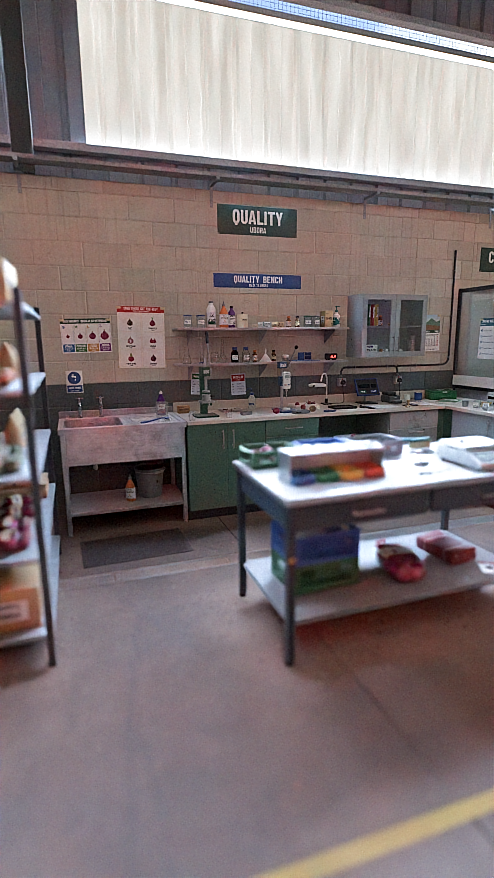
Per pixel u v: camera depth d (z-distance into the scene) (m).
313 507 2.315
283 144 4.780
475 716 2.107
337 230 4.994
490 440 2.915
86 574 3.438
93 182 4.207
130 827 1.643
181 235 4.518
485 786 1.778
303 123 4.805
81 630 2.770
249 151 4.690
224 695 2.250
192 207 4.503
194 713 2.143
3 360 2.696
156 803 1.728
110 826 1.647
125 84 4.254
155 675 2.390
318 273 5.012
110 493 4.596
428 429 5.042
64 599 3.107
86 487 4.657
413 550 3.222
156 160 4.396
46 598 2.387
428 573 2.905
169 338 4.651
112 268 4.381
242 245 4.712
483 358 5.341
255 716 2.122
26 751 1.954
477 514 4.515
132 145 4.358
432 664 2.446
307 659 2.496
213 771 1.853
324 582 2.776
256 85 4.601
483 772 1.835
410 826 1.635
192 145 4.517
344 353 5.273
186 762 1.894
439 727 2.050
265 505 2.593
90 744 1.984
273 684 2.318
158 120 4.389
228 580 3.328
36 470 2.264
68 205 4.177
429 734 2.014
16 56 3.823
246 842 1.590
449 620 2.826
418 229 5.287
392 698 2.218
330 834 1.612
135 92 4.317
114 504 4.284
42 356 3.467
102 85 4.217
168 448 4.209
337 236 5.005
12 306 2.143
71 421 4.404
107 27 4.135
